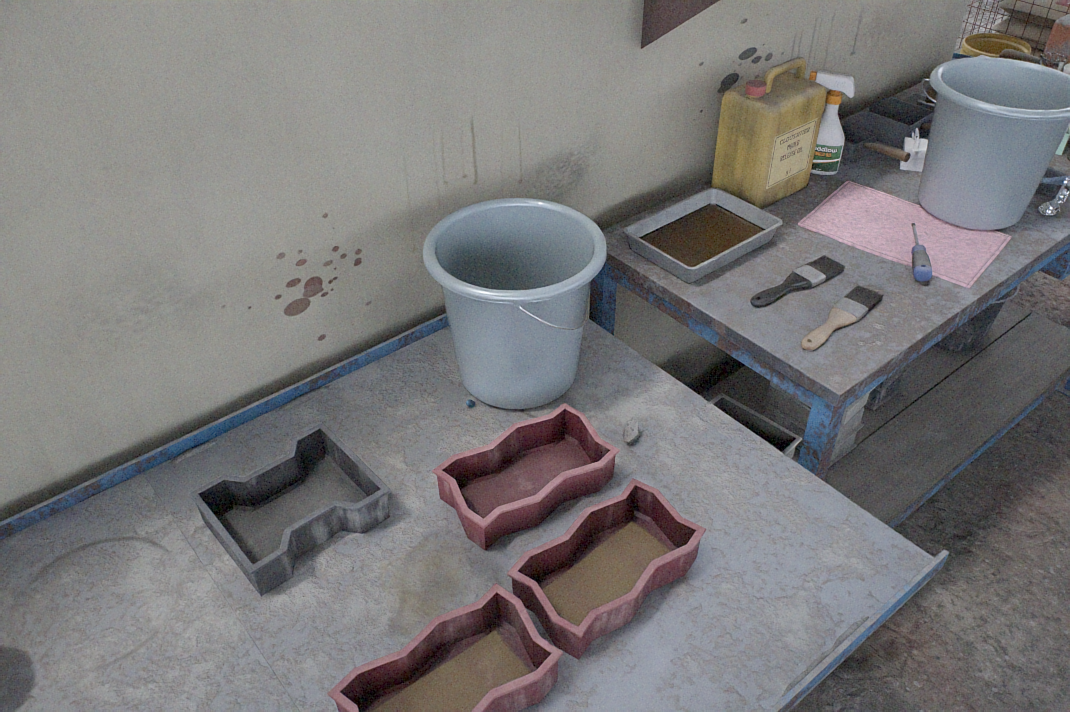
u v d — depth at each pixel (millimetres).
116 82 1165
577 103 1712
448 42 1459
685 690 1124
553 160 1746
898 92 2473
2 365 1252
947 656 2048
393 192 1537
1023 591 2180
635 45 1735
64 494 1351
